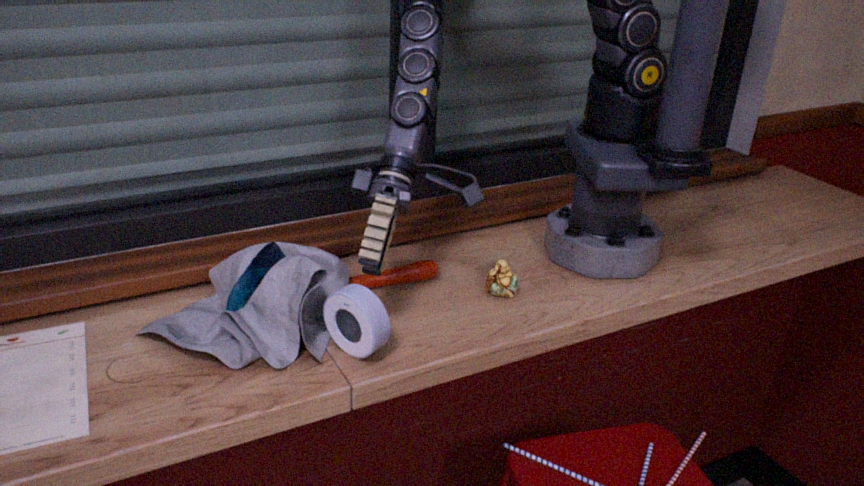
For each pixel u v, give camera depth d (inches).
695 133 34.45
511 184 48.51
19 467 25.73
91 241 36.95
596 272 39.57
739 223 47.19
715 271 41.10
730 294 41.12
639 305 37.61
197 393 29.74
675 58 33.38
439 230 43.00
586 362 56.79
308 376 31.04
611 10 35.10
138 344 32.63
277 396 29.78
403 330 34.48
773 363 70.78
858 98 59.36
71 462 26.04
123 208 38.24
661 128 34.94
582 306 37.10
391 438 50.01
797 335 68.59
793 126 56.33
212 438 28.30
